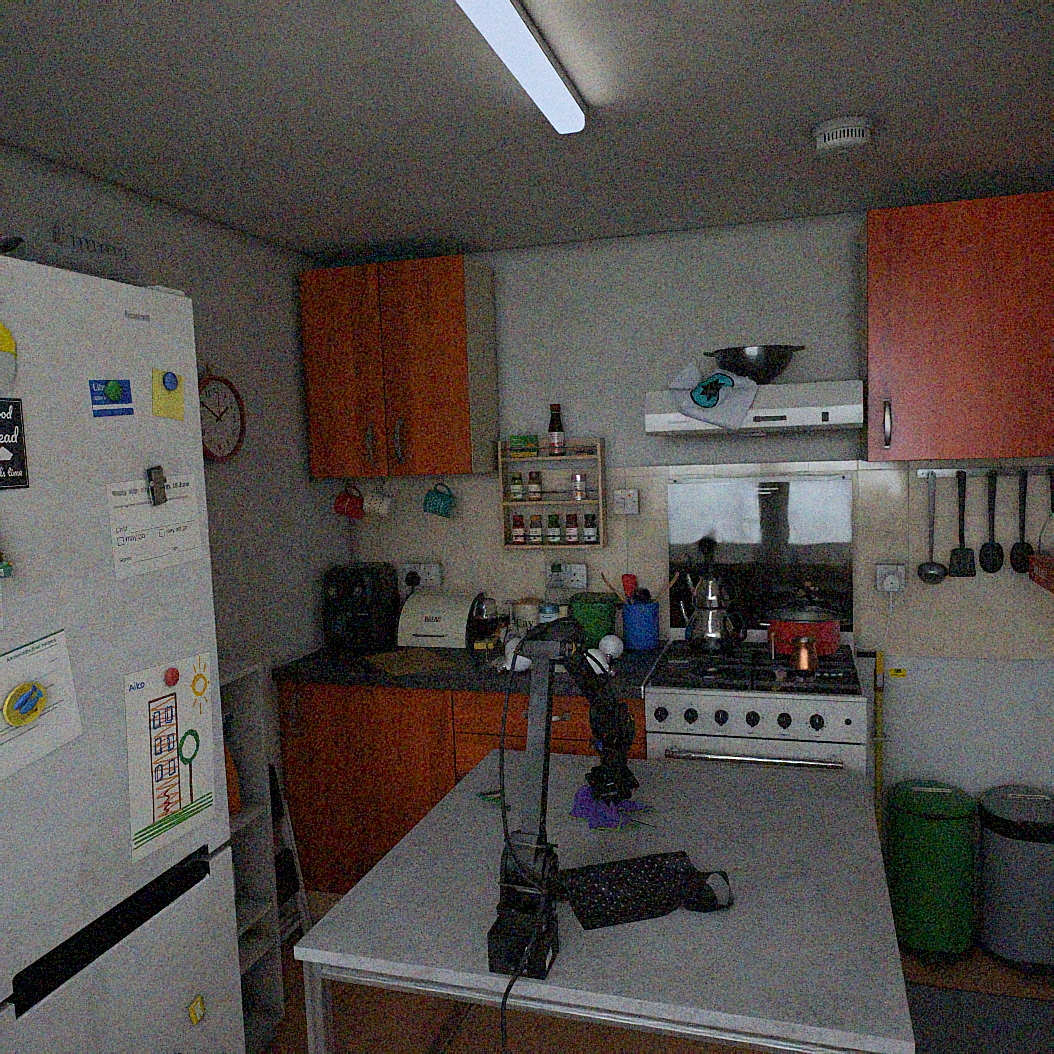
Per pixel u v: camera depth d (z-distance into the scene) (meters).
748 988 1.397
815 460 2.931
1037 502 2.746
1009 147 2.232
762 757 2.417
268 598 2.905
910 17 1.512
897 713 2.936
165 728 1.470
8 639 1.180
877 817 2.948
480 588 3.313
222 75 1.637
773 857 1.830
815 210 2.783
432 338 2.938
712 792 2.179
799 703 2.434
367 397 3.028
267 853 2.412
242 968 2.290
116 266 1.491
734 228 2.931
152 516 1.445
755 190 2.532
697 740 2.521
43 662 1.233
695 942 1.531
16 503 1.194
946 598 2.850
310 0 1.379
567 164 2.233
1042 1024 2.399
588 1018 1.419
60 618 1.263
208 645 1.581
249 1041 2.343
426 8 1.418
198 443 1.559
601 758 1.997
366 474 3.058
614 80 1.727
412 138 2.005
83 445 1.307
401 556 3.394
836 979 1.412
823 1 1.445
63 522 1.270
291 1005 2.617
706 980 1.422
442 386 2.945
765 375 2.702
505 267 3.169
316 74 1.648
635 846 1.904
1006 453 2.479
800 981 1.410
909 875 2.728
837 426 2.475
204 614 1.571
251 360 2.825
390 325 2.977
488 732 2.739
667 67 1.677
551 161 2.205
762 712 2.466
